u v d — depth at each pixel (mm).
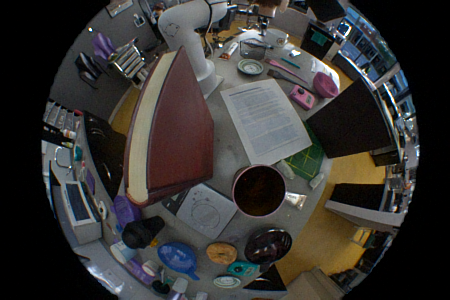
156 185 64
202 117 192
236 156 299
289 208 265
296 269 805
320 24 704
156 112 66
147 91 75
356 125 141
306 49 1396
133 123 68
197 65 233
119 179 479
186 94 116
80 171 293
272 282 314
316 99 332
